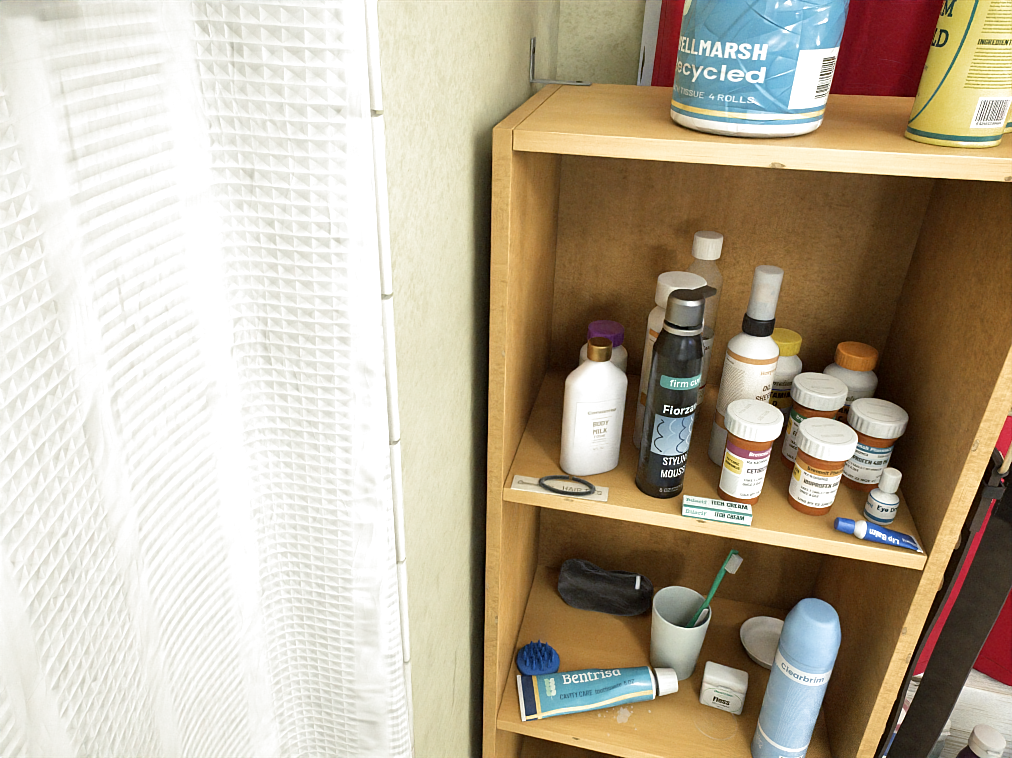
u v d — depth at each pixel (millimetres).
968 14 515
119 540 344
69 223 289
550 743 1263
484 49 609
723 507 706
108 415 327
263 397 425
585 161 848
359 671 523
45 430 284
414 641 629
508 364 691
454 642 790
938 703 786
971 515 664
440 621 713
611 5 914
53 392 288
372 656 517
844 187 801
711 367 929
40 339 279
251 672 499
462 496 738
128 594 356
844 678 868
